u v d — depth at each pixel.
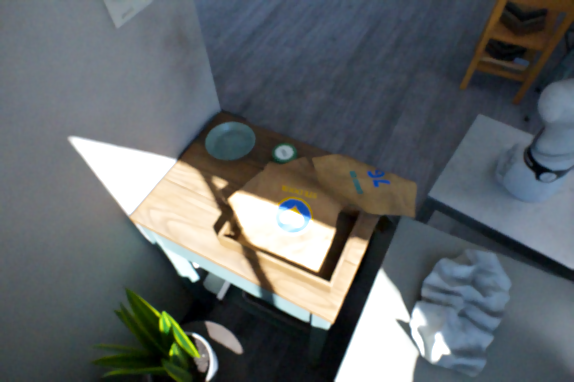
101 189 0.796
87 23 0.625
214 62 2.501
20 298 0.712
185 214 0.892
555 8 1.722
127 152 0.825
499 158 1.193
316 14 2.776
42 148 0.636
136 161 0.863
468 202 1.106
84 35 0.628
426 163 1.944
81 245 0.805
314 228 0.844
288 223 0.855
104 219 0.839
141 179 0.903
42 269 0.734
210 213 0.891
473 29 2.589
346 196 0.885
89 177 0.754
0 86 0.540
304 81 2.353
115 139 0.779
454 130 2.066
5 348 0.725
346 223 0.852
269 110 2.218
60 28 0.587
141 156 0.872
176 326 0.678
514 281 0.806
